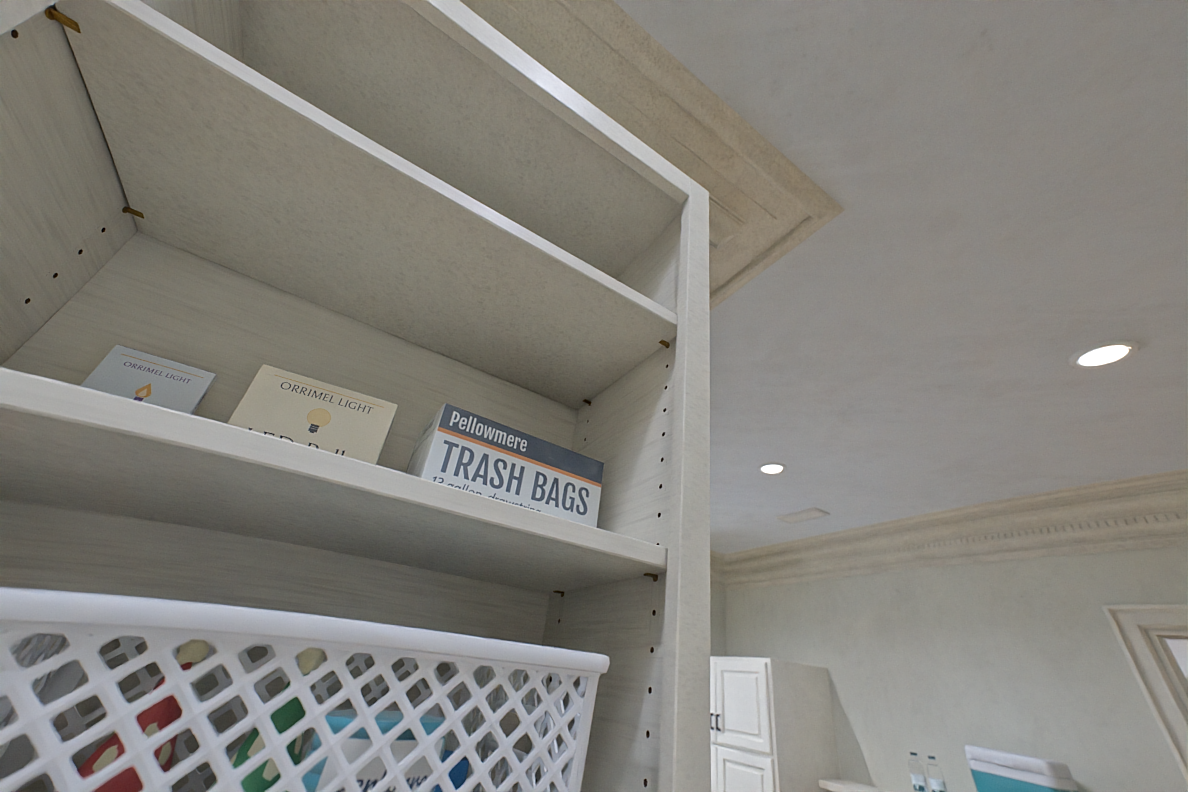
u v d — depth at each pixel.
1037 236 1.175
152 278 0.531
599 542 0.410
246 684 0.241
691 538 0.441
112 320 0.499
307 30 0.573
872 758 2.872
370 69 0.600
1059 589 2.457
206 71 0.382
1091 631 2.326
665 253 0.728
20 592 0.212
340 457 0.321
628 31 0.873
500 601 0.609
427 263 0.534
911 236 1.202
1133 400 1.705
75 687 0.384
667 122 1.005
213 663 0.238
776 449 2.285
